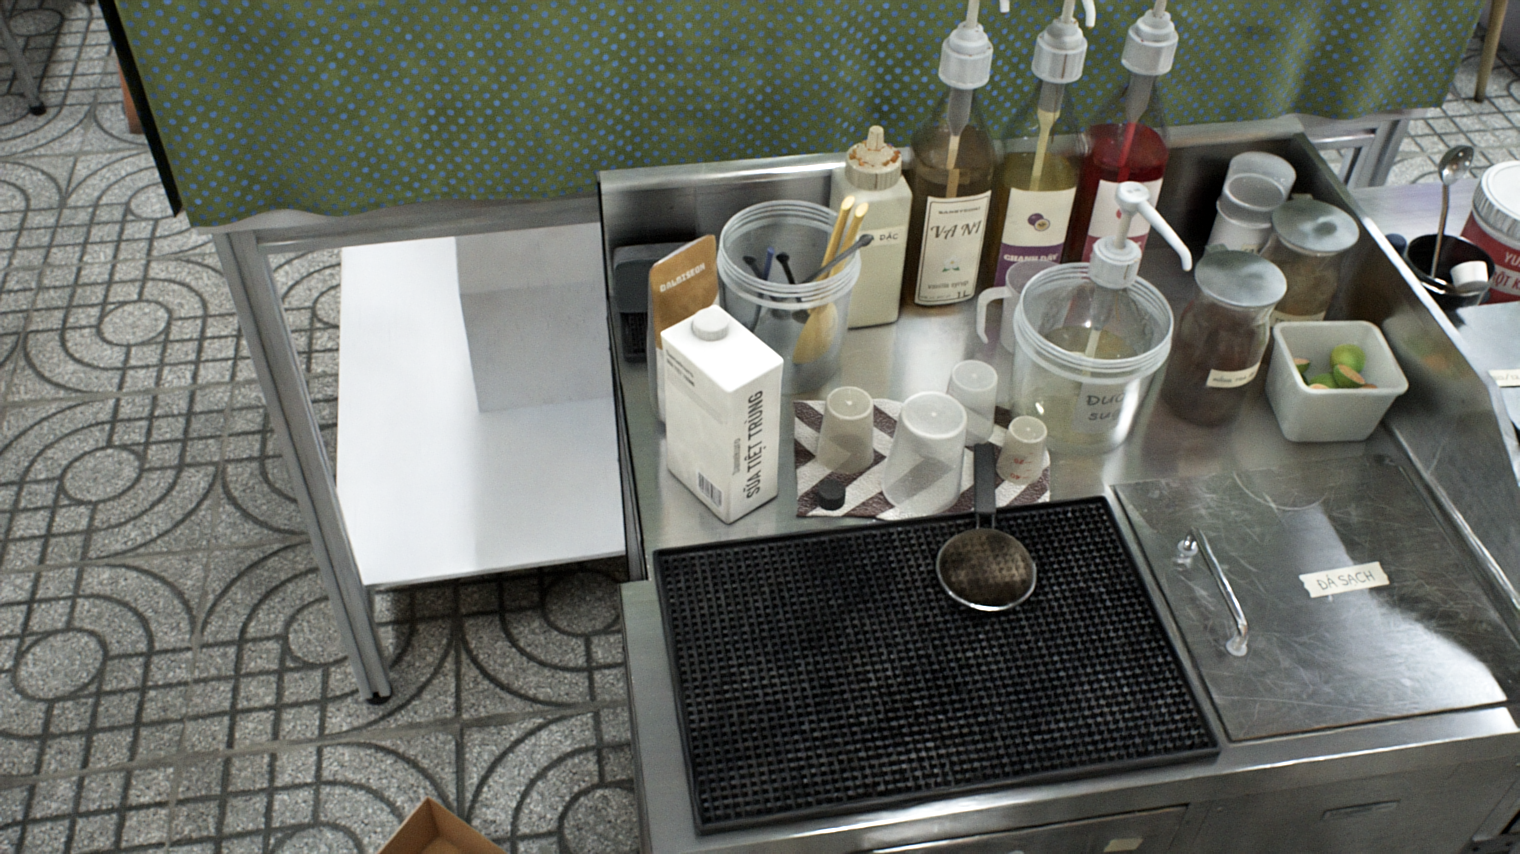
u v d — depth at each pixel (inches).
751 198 55.91
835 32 55.31
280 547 90.90
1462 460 49.35
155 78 51.30
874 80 58.13
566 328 83.62
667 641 45.53
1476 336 51.48
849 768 42.74
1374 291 53.62
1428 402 50.96
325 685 83.57
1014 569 46.76
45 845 75.94
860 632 46.37
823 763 42.65
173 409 99.47
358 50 52.20
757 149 59.30
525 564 78.85
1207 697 45.13
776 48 55.90
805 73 56.45
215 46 51.40
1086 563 48.44
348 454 84.31
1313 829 47.22
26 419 98.41
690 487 50.56
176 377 101.77
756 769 42.68
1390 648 46.45
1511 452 46.87
